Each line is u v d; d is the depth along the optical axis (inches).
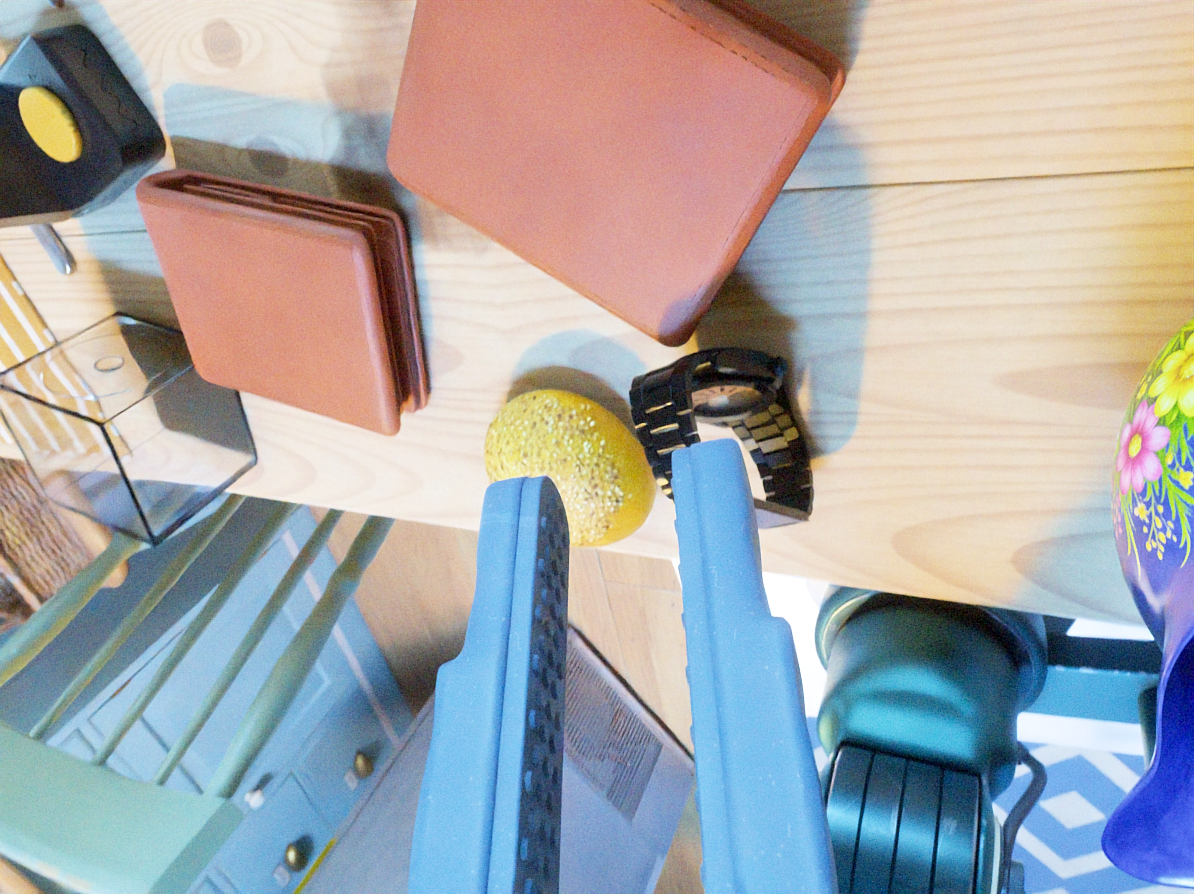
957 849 11.43
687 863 85.06
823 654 16.96
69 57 12.02
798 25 8.41
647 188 8.86
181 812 23.49
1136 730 19.67
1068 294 8.86
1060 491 10.28
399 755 69.40
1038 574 11.14
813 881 3.25
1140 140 7.78
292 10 10.76
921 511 11.33
